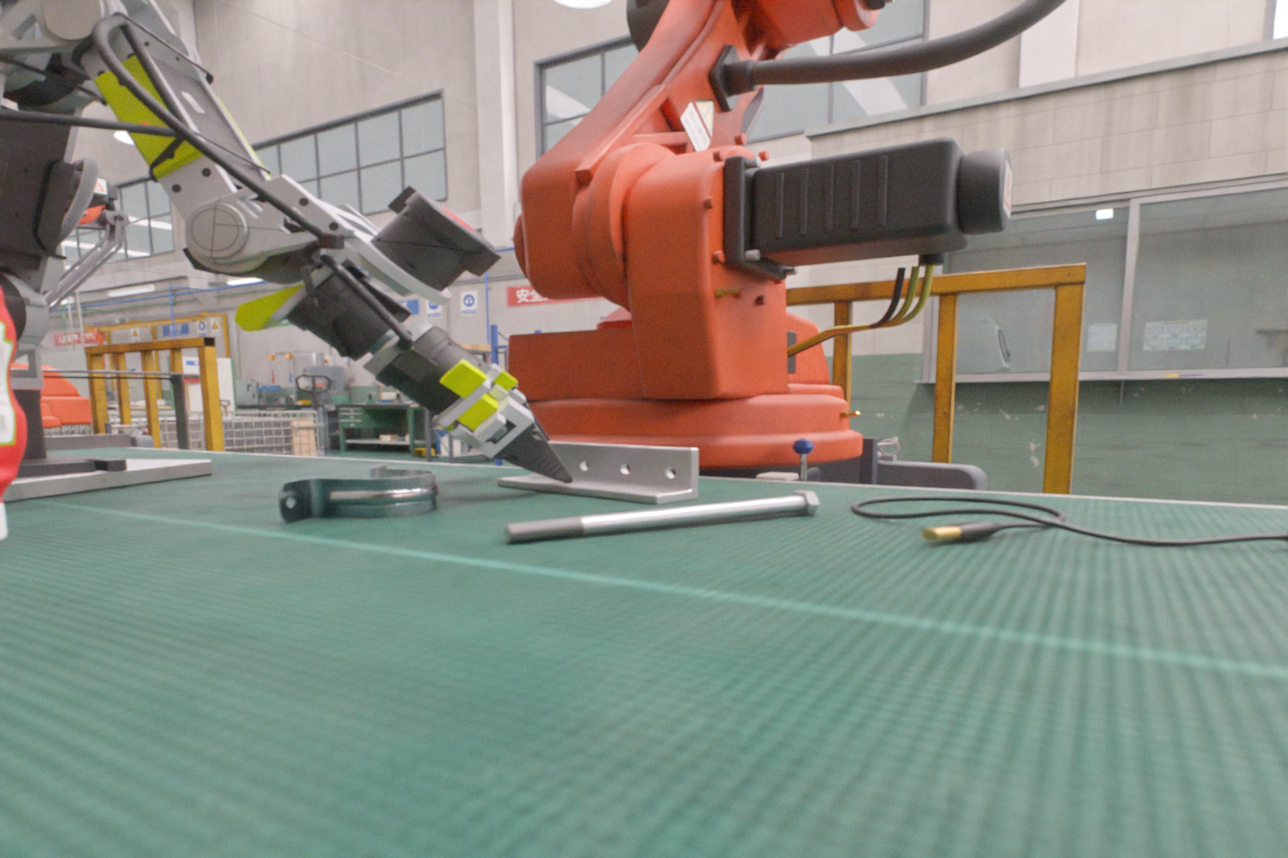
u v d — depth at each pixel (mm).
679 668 178
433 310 10724
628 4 1238
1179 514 407
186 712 155
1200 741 139
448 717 152
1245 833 110
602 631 207
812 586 256
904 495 495
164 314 14150
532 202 847
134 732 146
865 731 144
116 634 208
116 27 468
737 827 112
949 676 172
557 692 164
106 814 117
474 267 478
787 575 272
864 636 202
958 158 660
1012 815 115
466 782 126
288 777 128
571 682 170
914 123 3922
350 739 142
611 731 145
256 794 122
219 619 221
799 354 1067
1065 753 135
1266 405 3335
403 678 173
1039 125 3642
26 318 557
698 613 224
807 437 869
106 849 108
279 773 129
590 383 875
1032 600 236
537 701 159
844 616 220
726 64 1026
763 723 148
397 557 308
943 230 665
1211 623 211
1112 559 295
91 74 477
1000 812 116
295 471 691
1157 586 253
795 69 978
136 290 12126
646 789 123
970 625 211
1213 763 130
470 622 217
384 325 485
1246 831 110
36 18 470
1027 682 168
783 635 203
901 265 4039
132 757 135
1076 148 3578
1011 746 137
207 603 239
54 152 541
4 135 506
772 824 113
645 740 141
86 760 134
